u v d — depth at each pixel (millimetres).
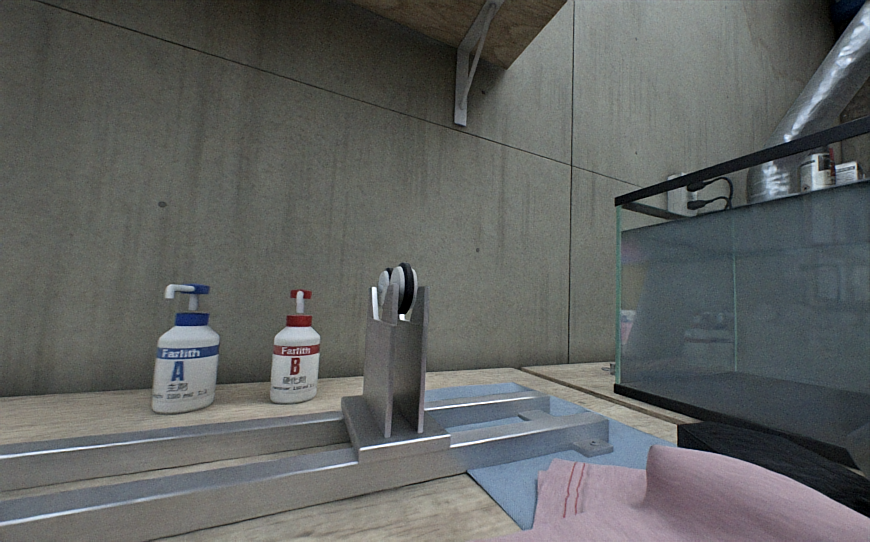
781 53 1139
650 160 776
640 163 759
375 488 180
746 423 292
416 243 503
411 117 508
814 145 264
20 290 318
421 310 204
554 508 161
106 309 344
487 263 559
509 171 588
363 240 467
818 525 113
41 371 321
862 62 705
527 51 620
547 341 610
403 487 186
